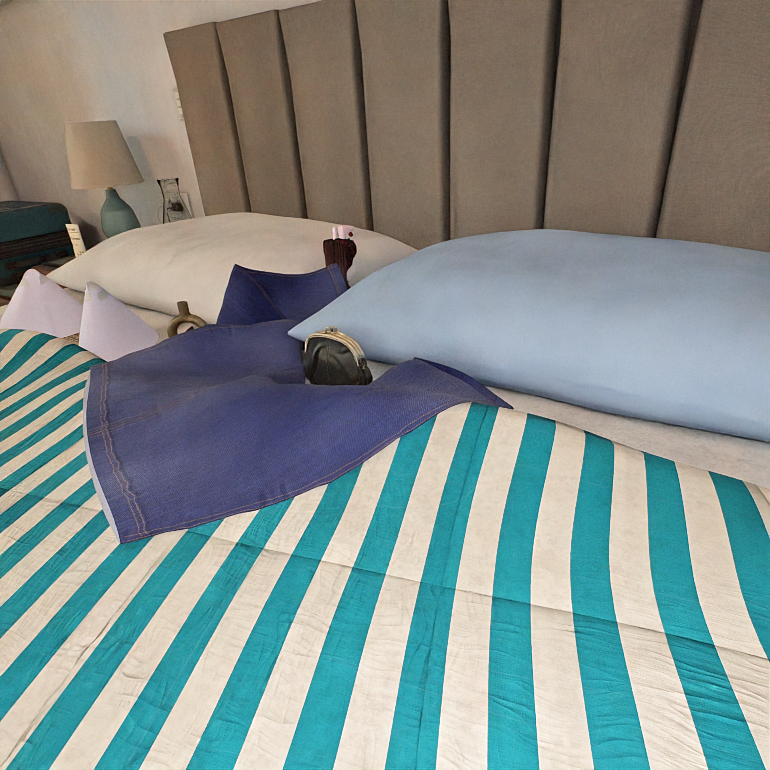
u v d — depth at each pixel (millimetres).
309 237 1011
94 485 443
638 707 255
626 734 245
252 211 1477
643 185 921
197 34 1316
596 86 894
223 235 1034
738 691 259
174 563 359
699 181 871
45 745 256
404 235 1231
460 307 642
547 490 395
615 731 246
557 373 576
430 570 339
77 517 409
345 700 267
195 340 715
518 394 659
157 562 361
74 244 1508
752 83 782
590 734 246
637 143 897
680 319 538
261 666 287
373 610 315
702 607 303
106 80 1713
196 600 330
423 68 1046
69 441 513
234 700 271
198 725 261
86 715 269
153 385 616
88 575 355
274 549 364
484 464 418
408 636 298
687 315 539
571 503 384
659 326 541
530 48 928
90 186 1595
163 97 1602
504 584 326
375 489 412
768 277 606
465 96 1024
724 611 300
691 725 246
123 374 658
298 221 1113
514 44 938
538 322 589
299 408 479
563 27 884
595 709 256
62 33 1735
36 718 269
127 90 1678
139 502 417
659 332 537
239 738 254
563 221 1020
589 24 866
